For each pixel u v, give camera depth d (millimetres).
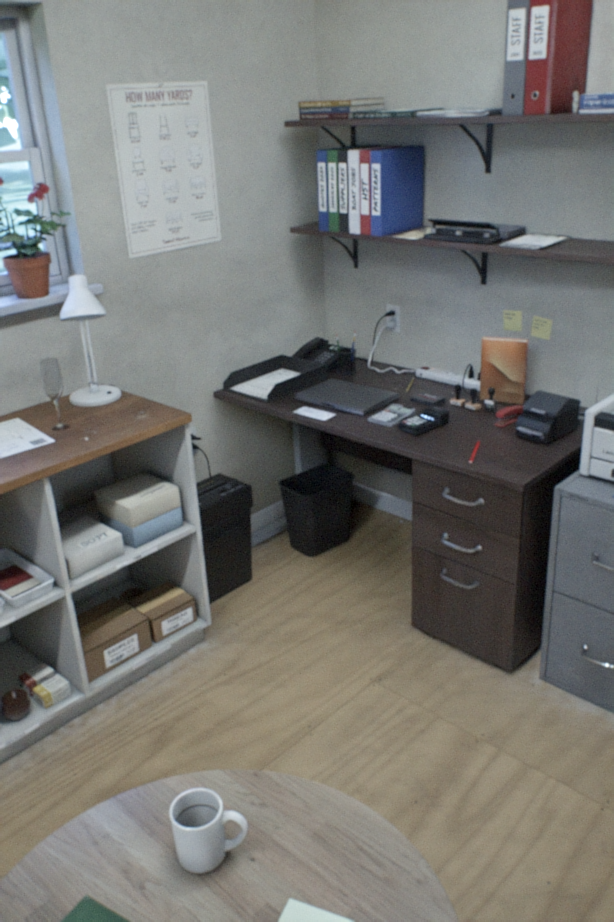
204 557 3125
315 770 2411
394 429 2865
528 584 2656
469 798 2290
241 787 1400
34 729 2556
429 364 3418
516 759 2413
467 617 2783
